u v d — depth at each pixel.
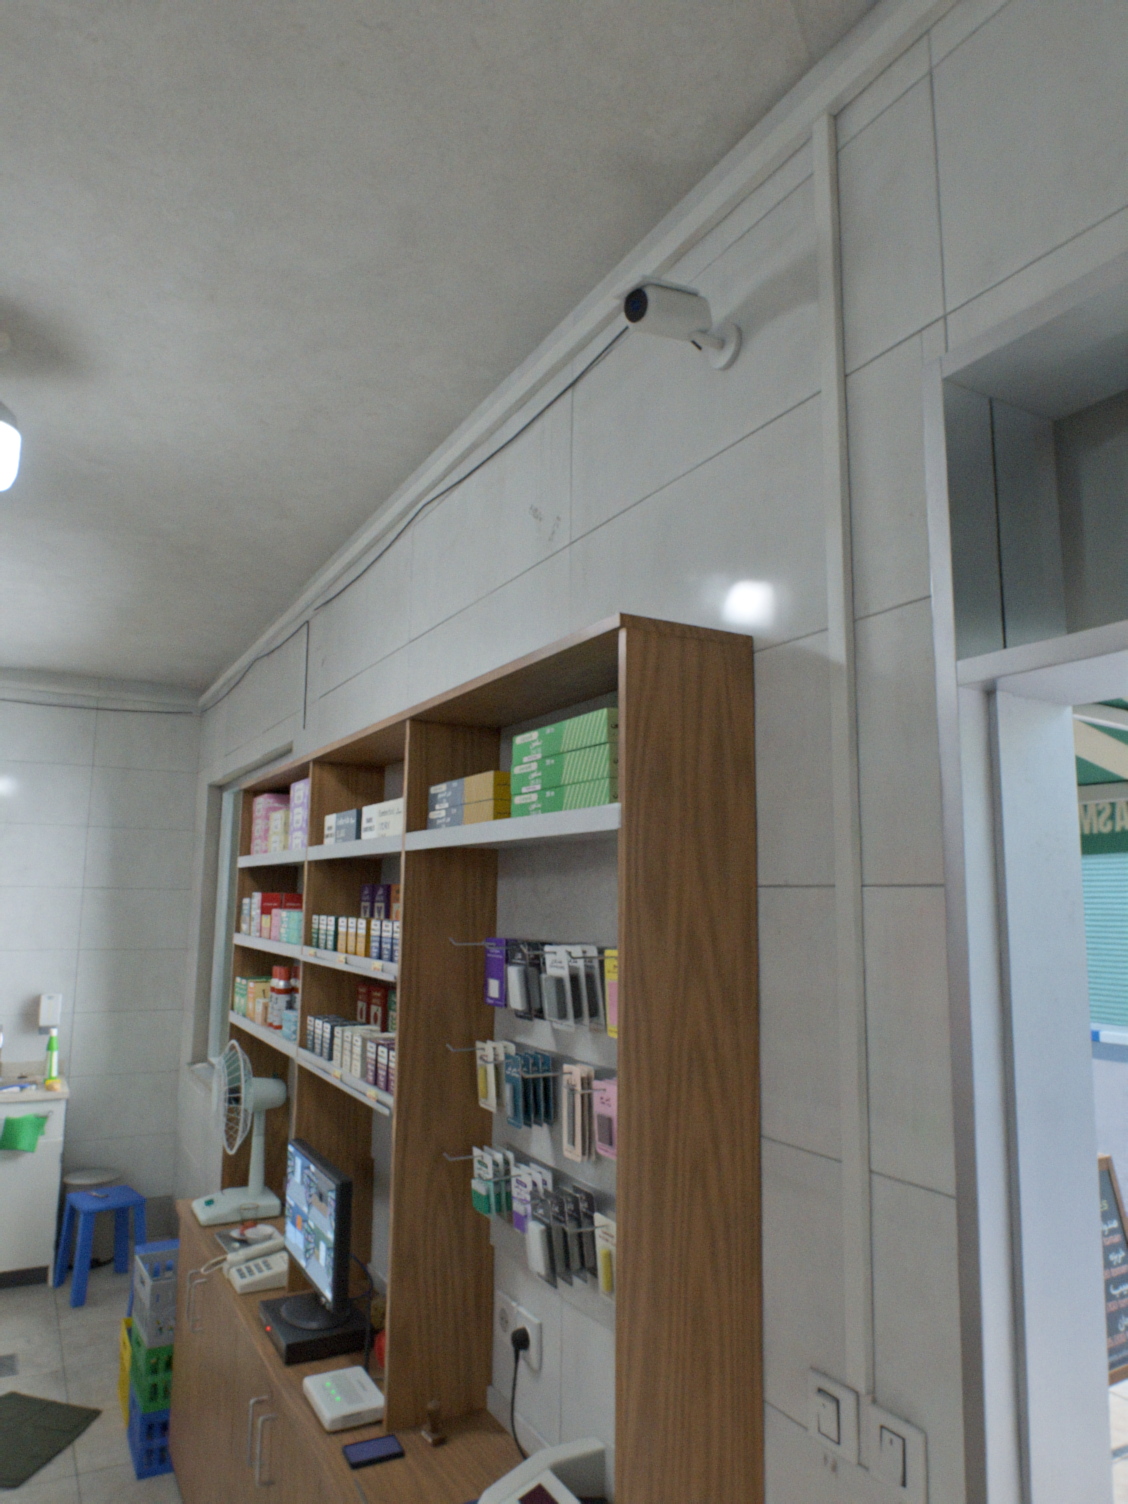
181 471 2.824
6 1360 3.887
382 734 2.237
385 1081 2.045
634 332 1.803
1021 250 1.083
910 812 1.159
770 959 1.349
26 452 2.707
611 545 1.813
